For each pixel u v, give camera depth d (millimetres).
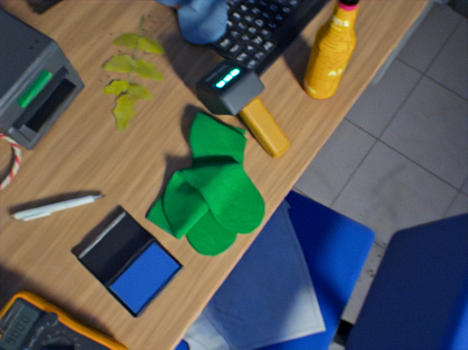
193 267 654
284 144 681
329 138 1512
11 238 667
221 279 650
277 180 694
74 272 652
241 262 932
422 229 722
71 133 716
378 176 1473
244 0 776
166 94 737
